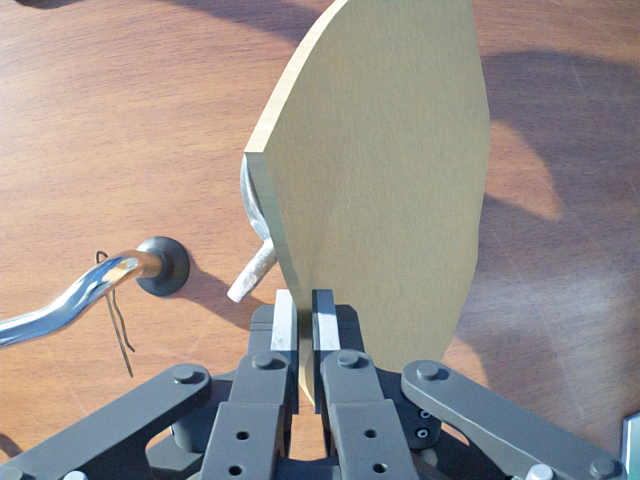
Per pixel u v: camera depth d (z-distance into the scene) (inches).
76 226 11.01
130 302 11.01
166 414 3.75
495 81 12.33
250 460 3.04
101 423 3.51
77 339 10.80
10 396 10.46
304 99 4.62
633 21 13.14
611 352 12.11
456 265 9.74
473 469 3.71
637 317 12.29
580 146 12.46
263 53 11.77
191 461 4.15
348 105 5.96
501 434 3.46
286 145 4.26
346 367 4.39
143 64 11.46
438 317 9.99
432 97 7.66
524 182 12.18
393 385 4.45
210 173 11.42
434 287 9.44
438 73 7.64
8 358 10.55
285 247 4.63
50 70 11.20
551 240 12.14
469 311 11.77
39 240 10.88
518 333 11.86
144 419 3.62
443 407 3.87
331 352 4.64
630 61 12.96
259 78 11.71
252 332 5.33
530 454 3.21
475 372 11.68
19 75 11.10
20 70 11.11
